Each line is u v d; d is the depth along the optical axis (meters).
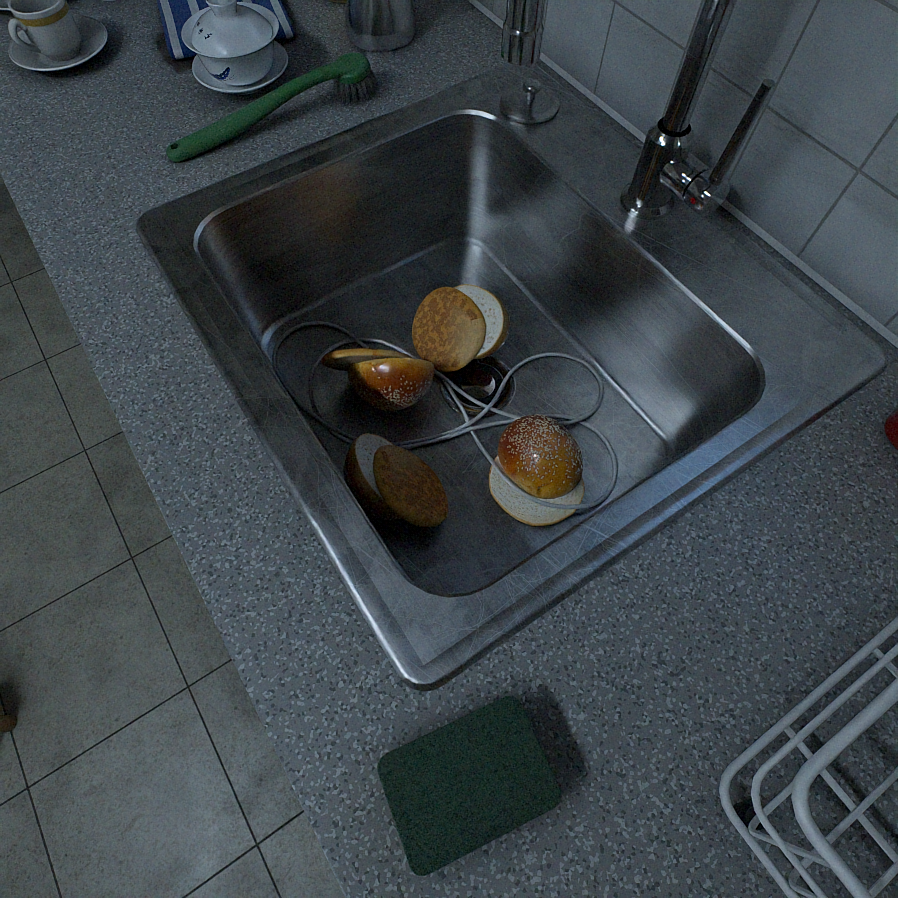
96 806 1.142
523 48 0.365
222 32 0.629
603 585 0.433
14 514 1.411
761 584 0.433
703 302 0.550
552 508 0.629
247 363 0.518
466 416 0.686
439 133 0.687
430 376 0.649
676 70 0.580
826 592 0.431
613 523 0.452
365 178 0.675
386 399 0.642
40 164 0.637
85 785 1.158
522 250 0.747
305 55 0.727
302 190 0.641
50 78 0.706
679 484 0.466
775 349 0.525
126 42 0.739
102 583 1.337
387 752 0.383
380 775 0.349
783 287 0.558
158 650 1.272
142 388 0.509
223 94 0.692
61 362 1.609
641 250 0.582
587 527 0.450
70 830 1.124
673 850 0.360
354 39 0.728
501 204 0.739
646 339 0.632
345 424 0.688
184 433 0.489
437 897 0.349
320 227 0.689
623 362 0.682
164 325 0.539
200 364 0.520
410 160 0.692
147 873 1.094
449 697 0.398
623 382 0.700
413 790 0.346
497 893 0.350
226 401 0.503
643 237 0.587
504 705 0.367
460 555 0.617
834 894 0.350
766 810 0.349
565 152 0.644
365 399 0.658
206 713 1.216
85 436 1.507
